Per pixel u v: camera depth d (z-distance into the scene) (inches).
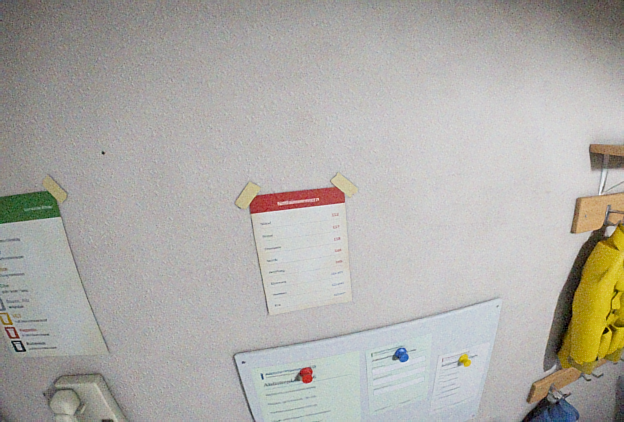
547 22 18.57
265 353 18.96
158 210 15.02
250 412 20.62
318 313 19.75
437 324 22.61
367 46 15.82
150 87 13.21
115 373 16.62
